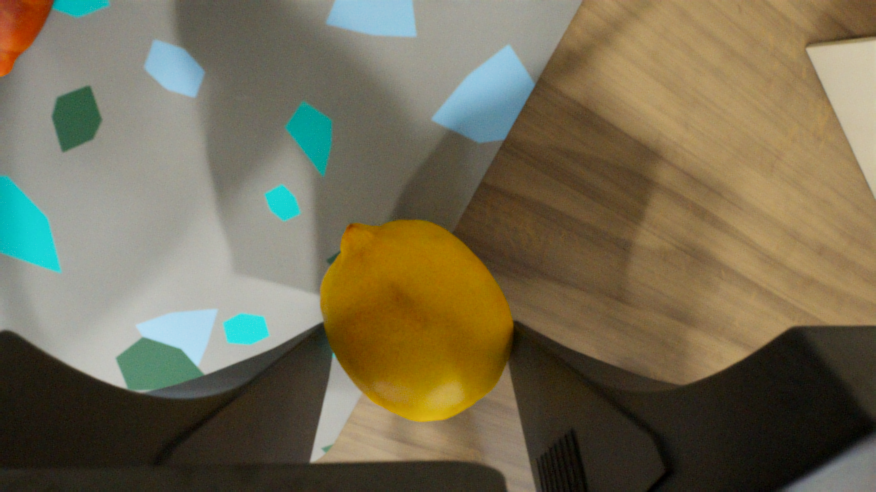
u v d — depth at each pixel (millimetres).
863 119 160
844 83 154
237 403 79
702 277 189
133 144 133
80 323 153
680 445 59
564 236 170
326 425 187
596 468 84
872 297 209
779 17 150
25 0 105
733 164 169
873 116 156
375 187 150
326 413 185
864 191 184
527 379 129
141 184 138
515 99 146
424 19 132
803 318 207
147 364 163
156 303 154
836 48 146
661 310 192
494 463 214
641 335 196
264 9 125
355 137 143
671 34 146
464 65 139
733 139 165
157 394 73
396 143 145
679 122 159
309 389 124
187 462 63
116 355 160
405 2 130
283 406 103
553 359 105
